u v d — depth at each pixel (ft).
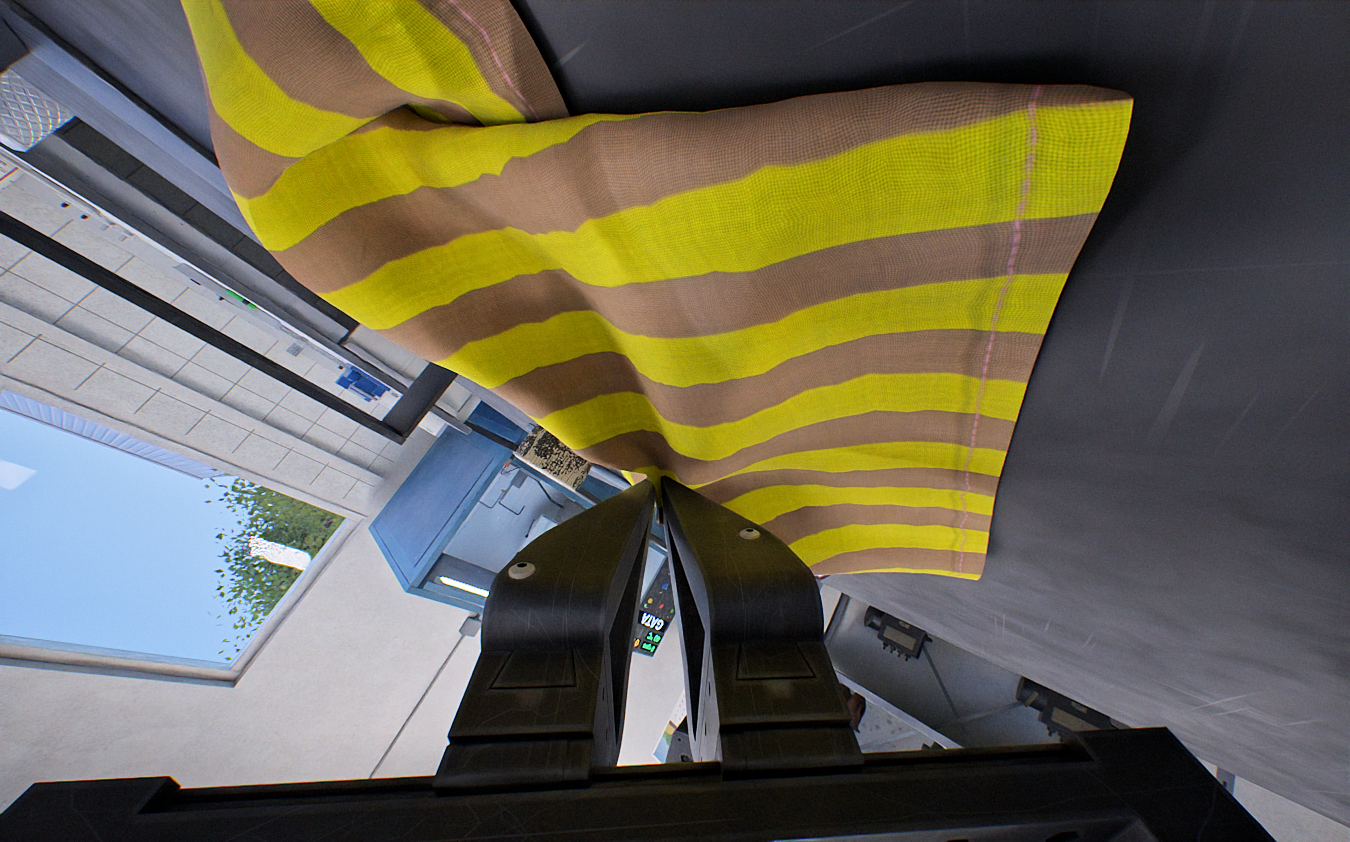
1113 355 0.219
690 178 0.196
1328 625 0.313
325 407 6.599
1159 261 0.175
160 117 0.690
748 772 0.182
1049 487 0.341
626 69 0.221
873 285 0.226
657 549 8.600
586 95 0.246
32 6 0.570
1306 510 0.240
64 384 4.899
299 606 6.856
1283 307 0.167
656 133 0.198
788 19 0.168
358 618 7.483
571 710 0.195
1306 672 0.382
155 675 5.944
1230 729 0.611
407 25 0.211
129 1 0.425
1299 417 0.199
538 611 0.219
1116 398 0.240
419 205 0.359
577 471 0.937
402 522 6.498
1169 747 0.196
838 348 0.284
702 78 0.205
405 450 7.499
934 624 1.043
